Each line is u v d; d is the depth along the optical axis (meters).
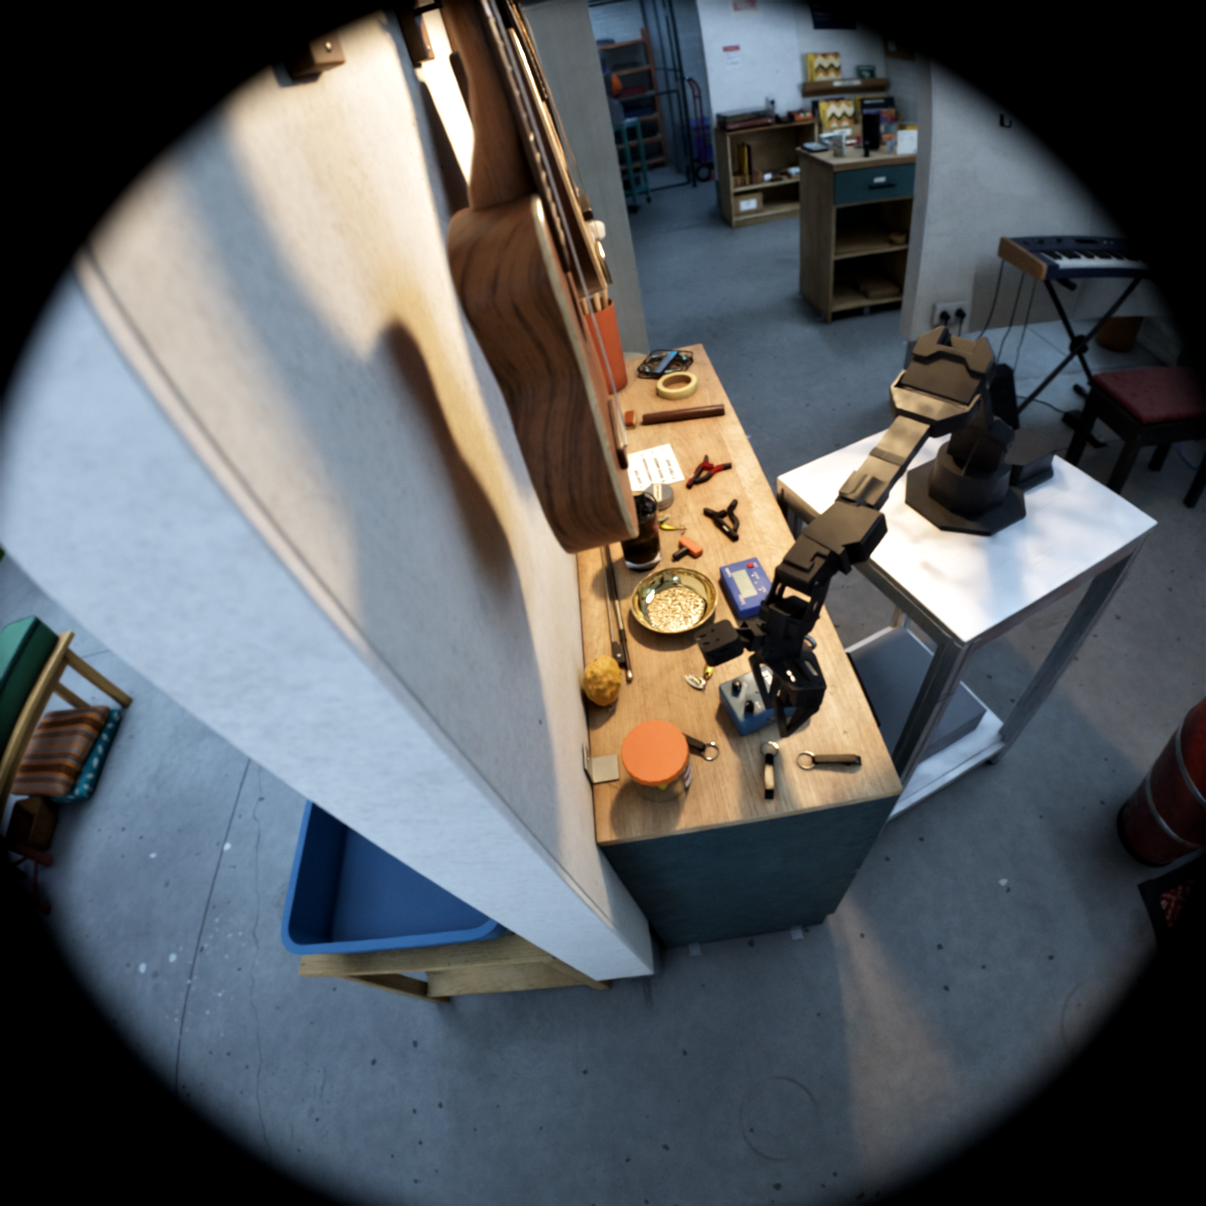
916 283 2.214
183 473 0.183
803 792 0.733
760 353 3.235
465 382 0.543
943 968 1.225
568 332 0.358
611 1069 1.237
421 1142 1.186
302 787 0.362
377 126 0.398
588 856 0.688
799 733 0.787
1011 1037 1.091
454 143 0.680
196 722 2.233
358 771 0.350
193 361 0.181
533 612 0.648
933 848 1.406
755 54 4.131
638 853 0.804
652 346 3.558
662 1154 1.103
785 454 2.575
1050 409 2.437
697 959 1.361
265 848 1.792
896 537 0.934
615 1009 1.322
